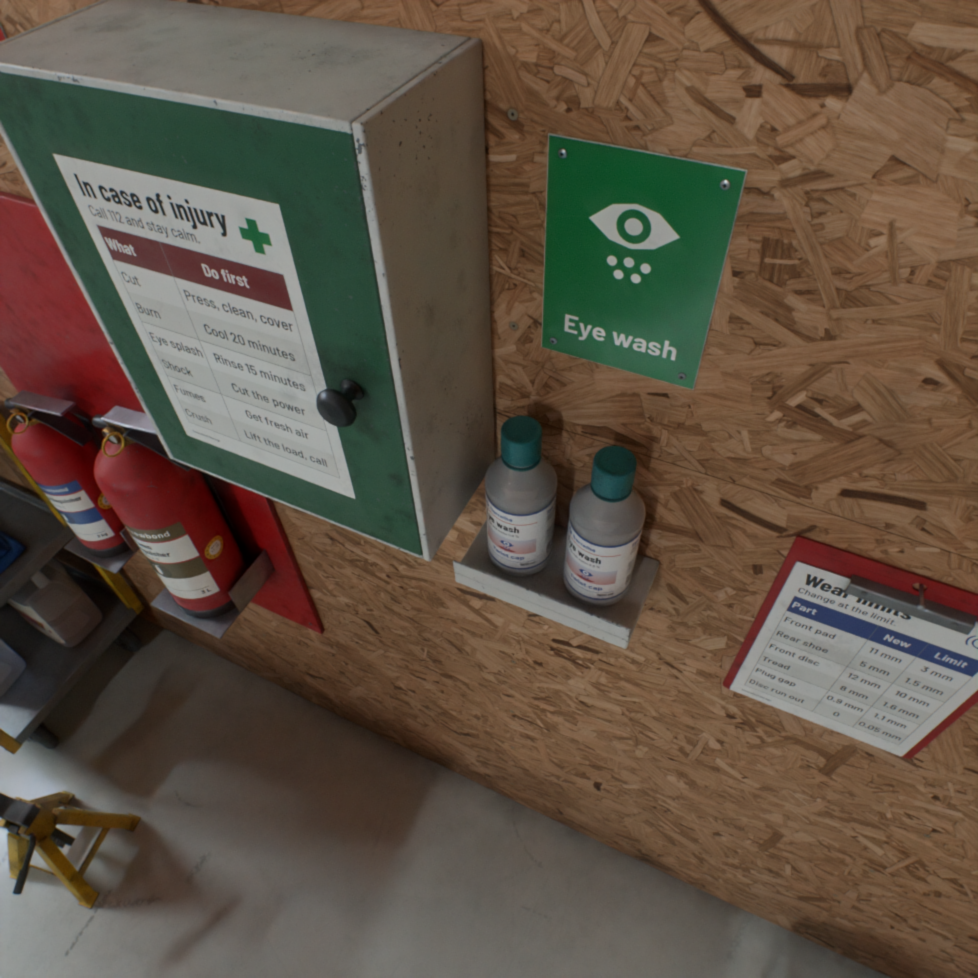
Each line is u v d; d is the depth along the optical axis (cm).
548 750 134.8
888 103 39.9
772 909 143.6
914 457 55.5
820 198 45.2
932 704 74.8
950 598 63.5
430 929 150.8
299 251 47.9
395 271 47.0
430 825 164.7
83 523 122.6
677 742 108.6
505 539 72.8
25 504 164.1
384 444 59.7
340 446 62.9
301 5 51.3
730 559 73.6
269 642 164.7
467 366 63.4
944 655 68.8
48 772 174.3
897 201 43.3
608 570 69.5
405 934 150.3
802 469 61.3
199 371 64.5
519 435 64.9
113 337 67.2
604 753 124.0
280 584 132.0
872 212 44.4
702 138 45.8
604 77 45.8
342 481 67.0
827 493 61.9
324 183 42.9
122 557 130.1
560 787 146.7
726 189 47.1
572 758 132.3
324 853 161.2
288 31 49.5
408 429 56.8
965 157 40.0
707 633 84.8
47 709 167.1
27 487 164.7
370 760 174.8
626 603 75.2
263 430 66.9
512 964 146.3
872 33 37.9
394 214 44.7
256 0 52.6
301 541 117.3
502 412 73.2
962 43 36.5
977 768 80.0
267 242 48.6
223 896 155.7
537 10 44.7
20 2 62.6
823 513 63.7
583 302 58.9
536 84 48.1
